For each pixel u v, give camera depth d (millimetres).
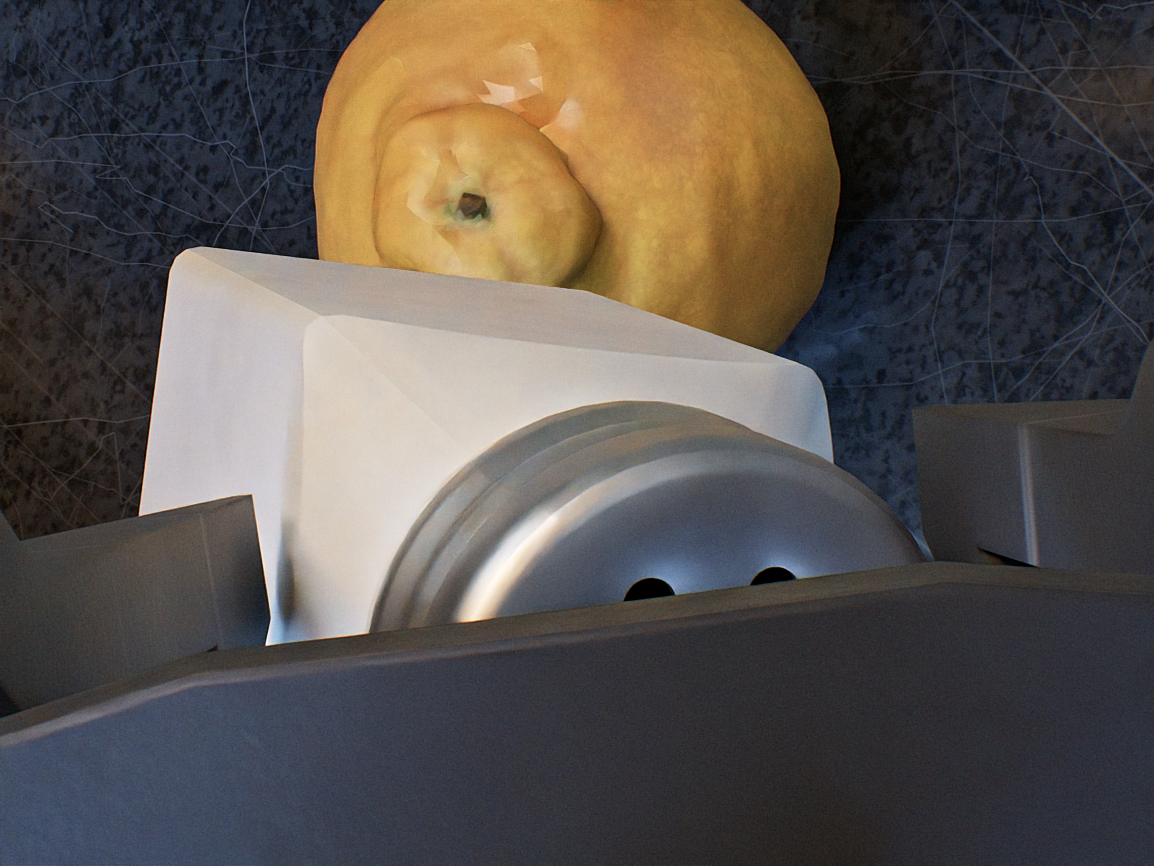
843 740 103
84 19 454
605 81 353
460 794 104
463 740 104
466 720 103
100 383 460
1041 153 389
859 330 404
